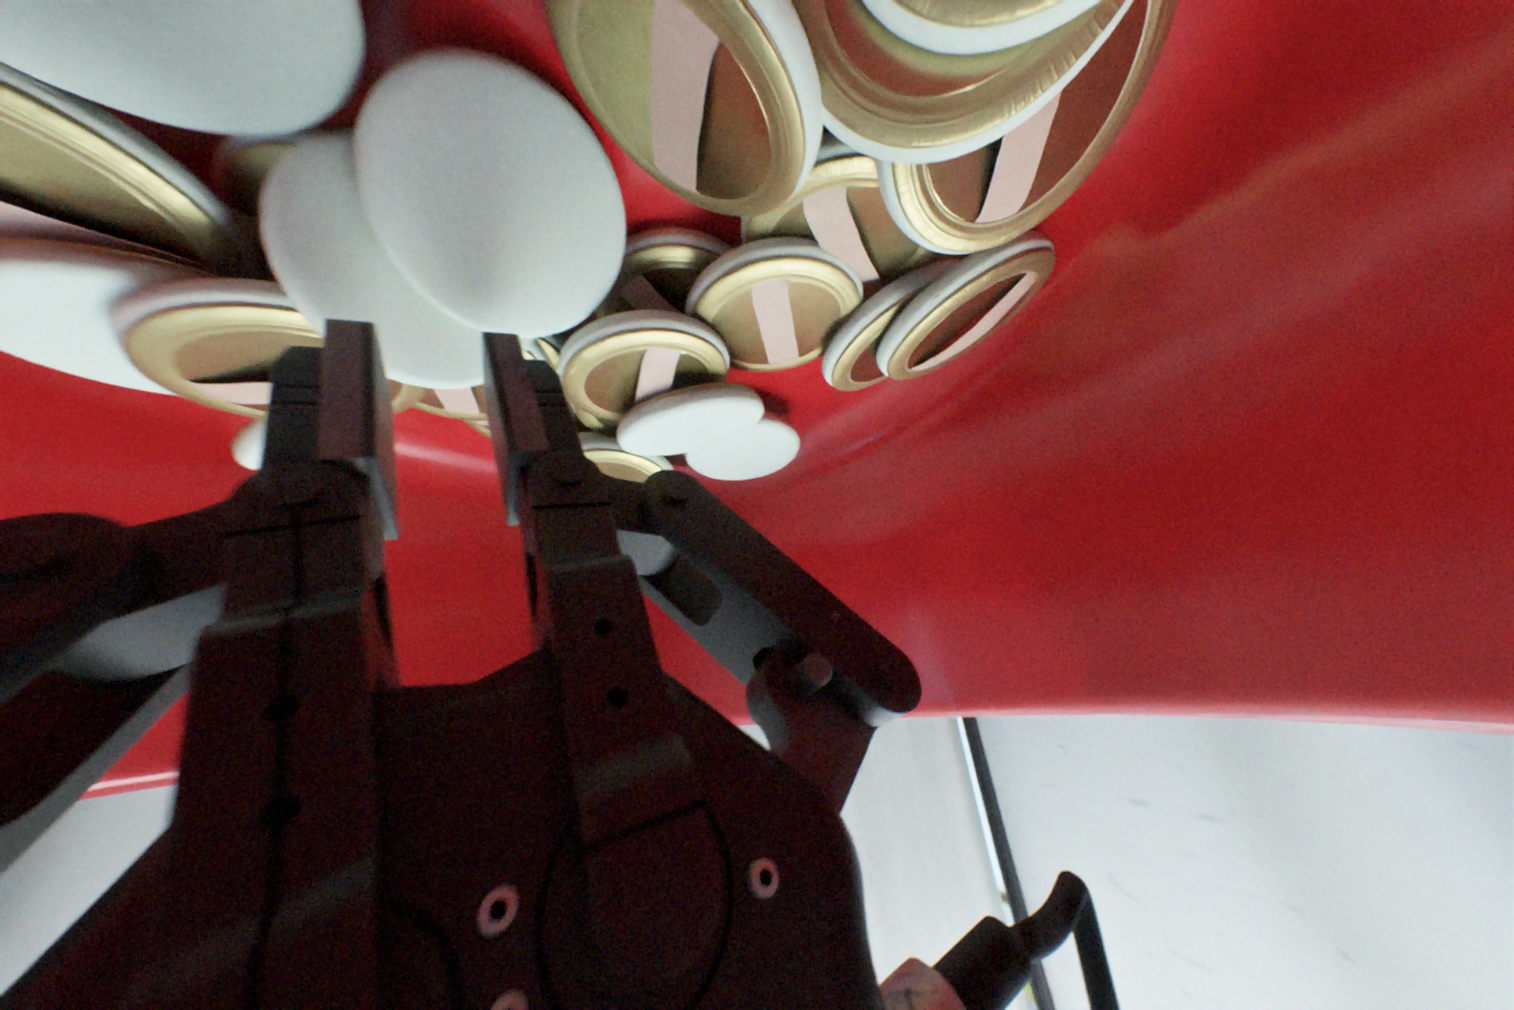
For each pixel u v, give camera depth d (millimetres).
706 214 133
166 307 100
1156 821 701
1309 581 109
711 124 90
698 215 133
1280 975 610
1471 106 77
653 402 151
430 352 117
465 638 235
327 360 79
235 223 109
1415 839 567
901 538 216
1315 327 99
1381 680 102
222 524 62
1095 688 155
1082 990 739
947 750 854
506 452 83
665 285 143
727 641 89
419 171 96
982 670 186
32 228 99
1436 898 558
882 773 751
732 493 271
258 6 78
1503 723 92
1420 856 565
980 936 68
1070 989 747
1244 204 105
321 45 85
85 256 99
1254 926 627
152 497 170
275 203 96
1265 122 99
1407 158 84
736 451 220
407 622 224
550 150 105
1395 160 85
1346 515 101
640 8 76
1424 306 86
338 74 89
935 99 78
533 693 58
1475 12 75
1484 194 78
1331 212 93
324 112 94
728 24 71
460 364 123
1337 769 610
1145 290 129
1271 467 111
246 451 148
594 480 81
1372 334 92
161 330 102
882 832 679
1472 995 546
